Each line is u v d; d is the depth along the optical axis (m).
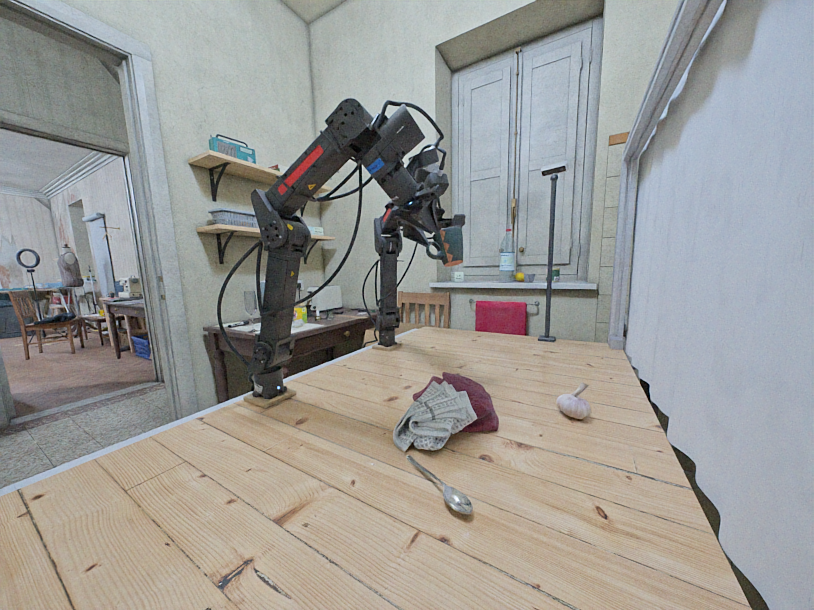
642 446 0.470
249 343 1.556
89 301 5.931
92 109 2.363
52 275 6.863
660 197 0.672
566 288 1.591
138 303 3.274
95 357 3.798
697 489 0.684
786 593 0.230
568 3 1.543
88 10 1.290
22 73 2.062
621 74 1.390
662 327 0.591
